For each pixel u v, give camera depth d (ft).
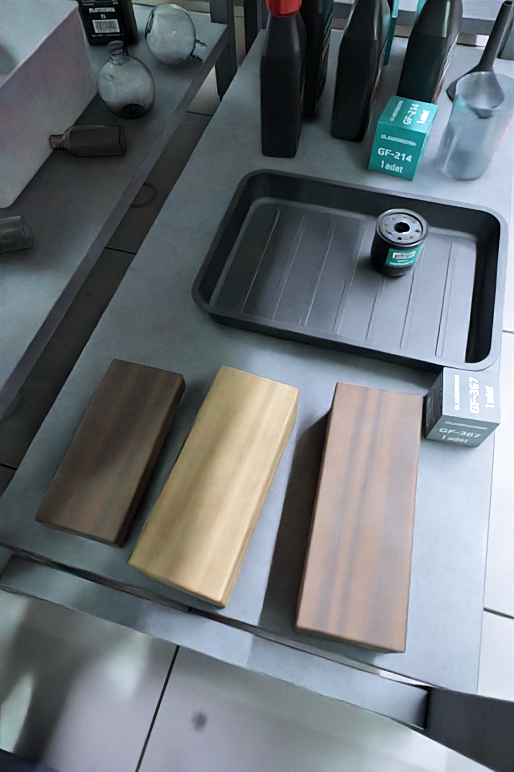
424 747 1.824
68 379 1.985
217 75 3.640
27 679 1.962
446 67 2.466
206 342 2.056
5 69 3.022
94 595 1.602
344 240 2.302
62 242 2.360
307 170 2.569
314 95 2.699
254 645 1.520
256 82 2.972
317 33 2.429
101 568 1.627
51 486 1.666
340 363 1.990
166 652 1.996
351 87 2.427
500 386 2.552
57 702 1.921
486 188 2.469
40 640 2.028
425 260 2.229
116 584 2.127
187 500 1.497
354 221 2.361
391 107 2.382
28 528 1.697
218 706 1.902
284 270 2.215
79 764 1.824
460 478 1.745
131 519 1.674
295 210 2.408
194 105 3.818
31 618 2.070
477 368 1.792
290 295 2.150
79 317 2.839
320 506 1.478
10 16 2.737
